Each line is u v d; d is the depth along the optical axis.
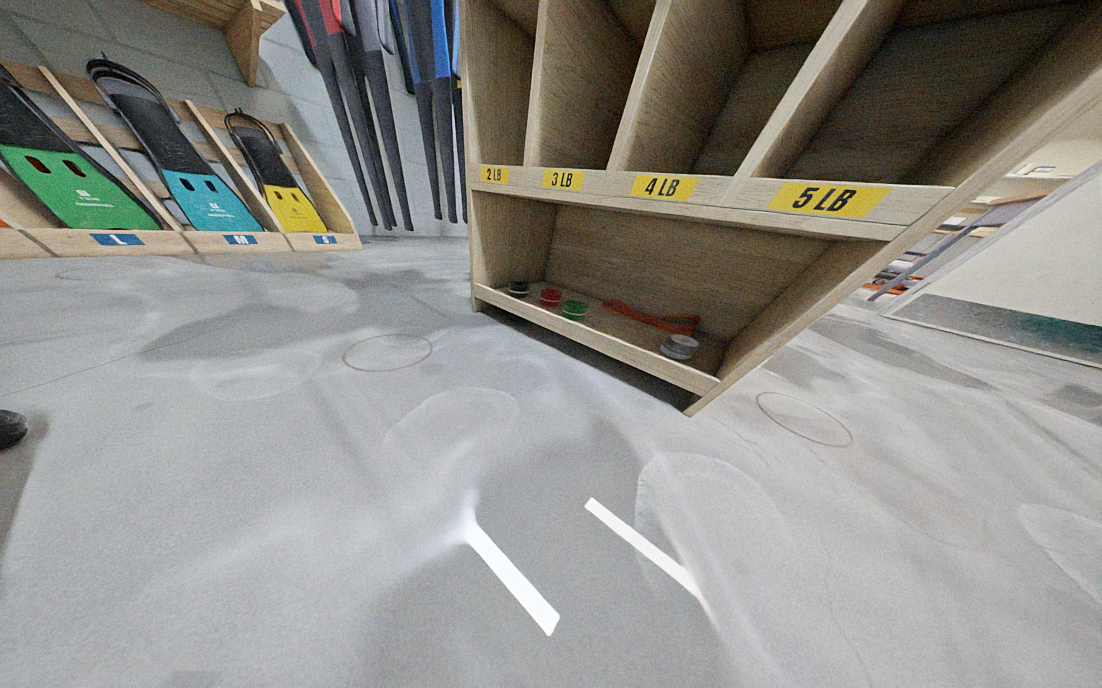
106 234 0.841
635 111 0.328
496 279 0.817
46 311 0.555
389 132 1.226
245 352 0.519
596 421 0.474
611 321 0.714
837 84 0.320
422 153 1.724
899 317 1.547
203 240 0.991
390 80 1.411
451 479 0.343
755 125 0.475
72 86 0.877
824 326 1.237
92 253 0.844
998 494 0.442
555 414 0.476
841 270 0.323
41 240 0.773
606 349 0.562
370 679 0.197
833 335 1.128
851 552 0.326
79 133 0.930
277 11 0.822
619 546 0.298
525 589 0.255
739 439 0.480
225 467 0.320
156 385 0.418
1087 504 0.448
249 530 0.268
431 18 1.121
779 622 0.257
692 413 0.506
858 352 0.977
